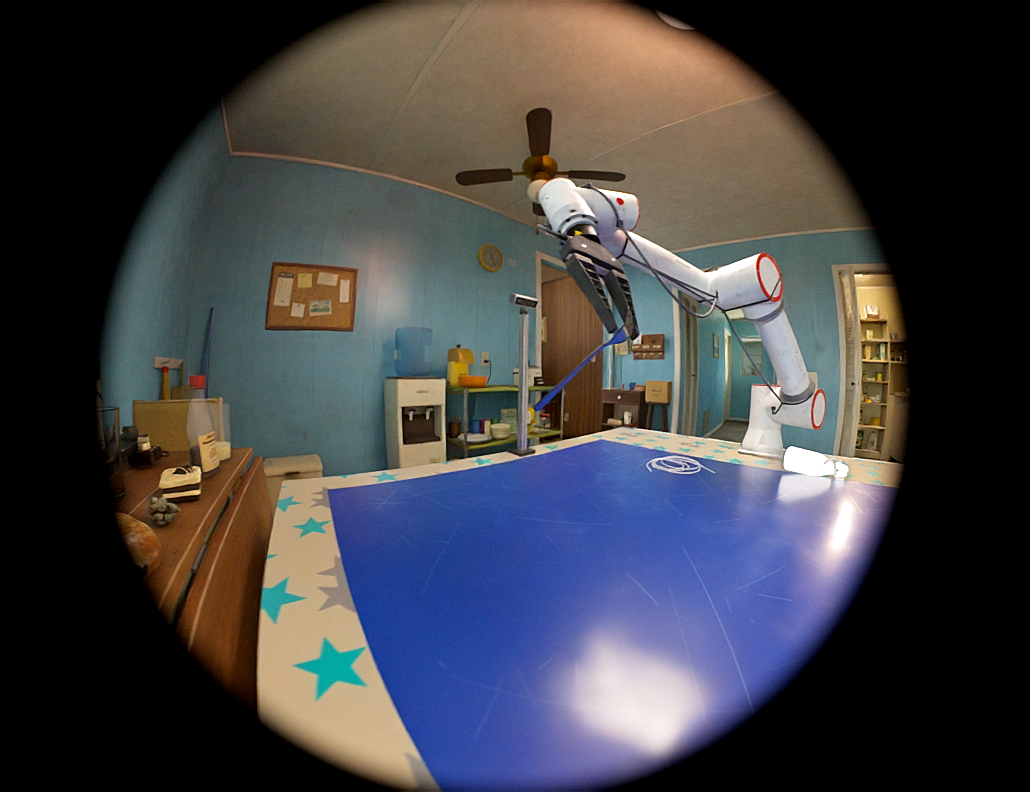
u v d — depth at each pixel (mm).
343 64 659
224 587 200
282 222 1277
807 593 154
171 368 825
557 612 229
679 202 1796
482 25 577
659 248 569
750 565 236
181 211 654
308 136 1070
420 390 1637
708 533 333
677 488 518
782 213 1432
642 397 2978
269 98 687
